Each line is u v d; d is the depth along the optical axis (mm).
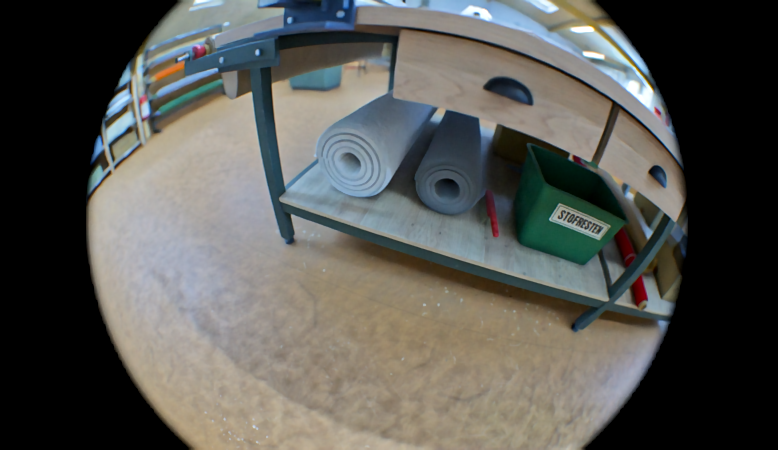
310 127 2073
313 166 1082
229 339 683
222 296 805
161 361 503
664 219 366
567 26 3281
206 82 4192
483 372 694
